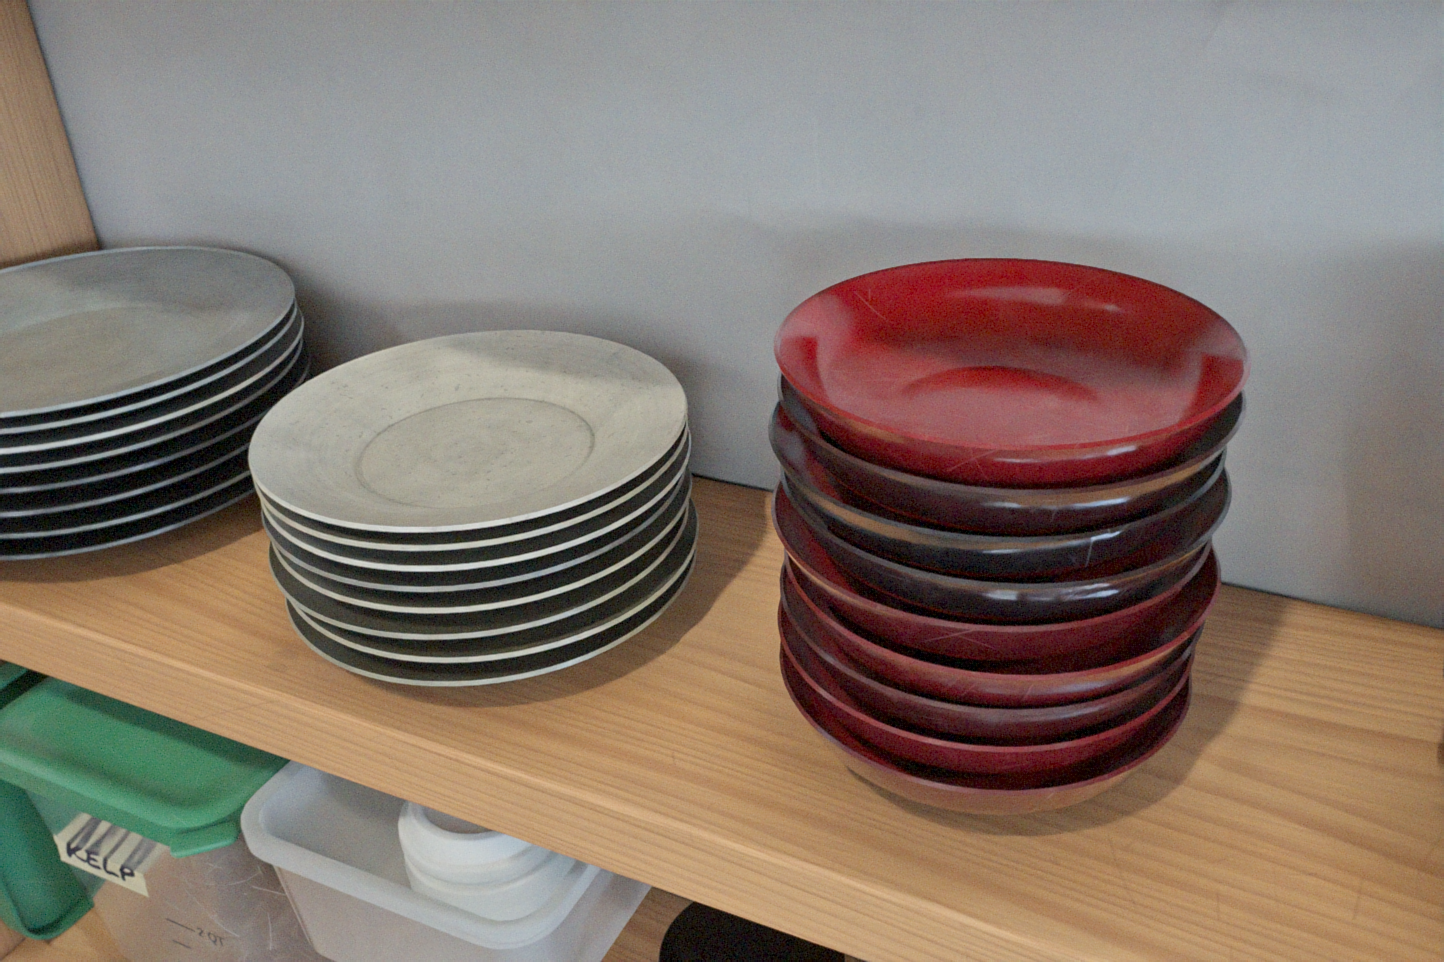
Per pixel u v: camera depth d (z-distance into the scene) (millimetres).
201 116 732
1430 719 503
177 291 729
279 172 726
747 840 464
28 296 723
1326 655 539
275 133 713
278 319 656
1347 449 537
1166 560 390
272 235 751
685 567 578
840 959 606
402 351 627
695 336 654
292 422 570
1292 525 563
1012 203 550
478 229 683
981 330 482
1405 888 432
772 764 497
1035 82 522
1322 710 510
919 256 580
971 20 522
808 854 457
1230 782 478
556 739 515
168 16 707
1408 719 503
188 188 763
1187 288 534
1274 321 525
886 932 449
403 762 529
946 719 417
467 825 645
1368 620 558
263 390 652
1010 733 418
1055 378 456
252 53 694
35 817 843
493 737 518
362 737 533
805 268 608
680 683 542
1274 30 476
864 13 539
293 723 551
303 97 693
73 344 686
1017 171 542
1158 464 382
